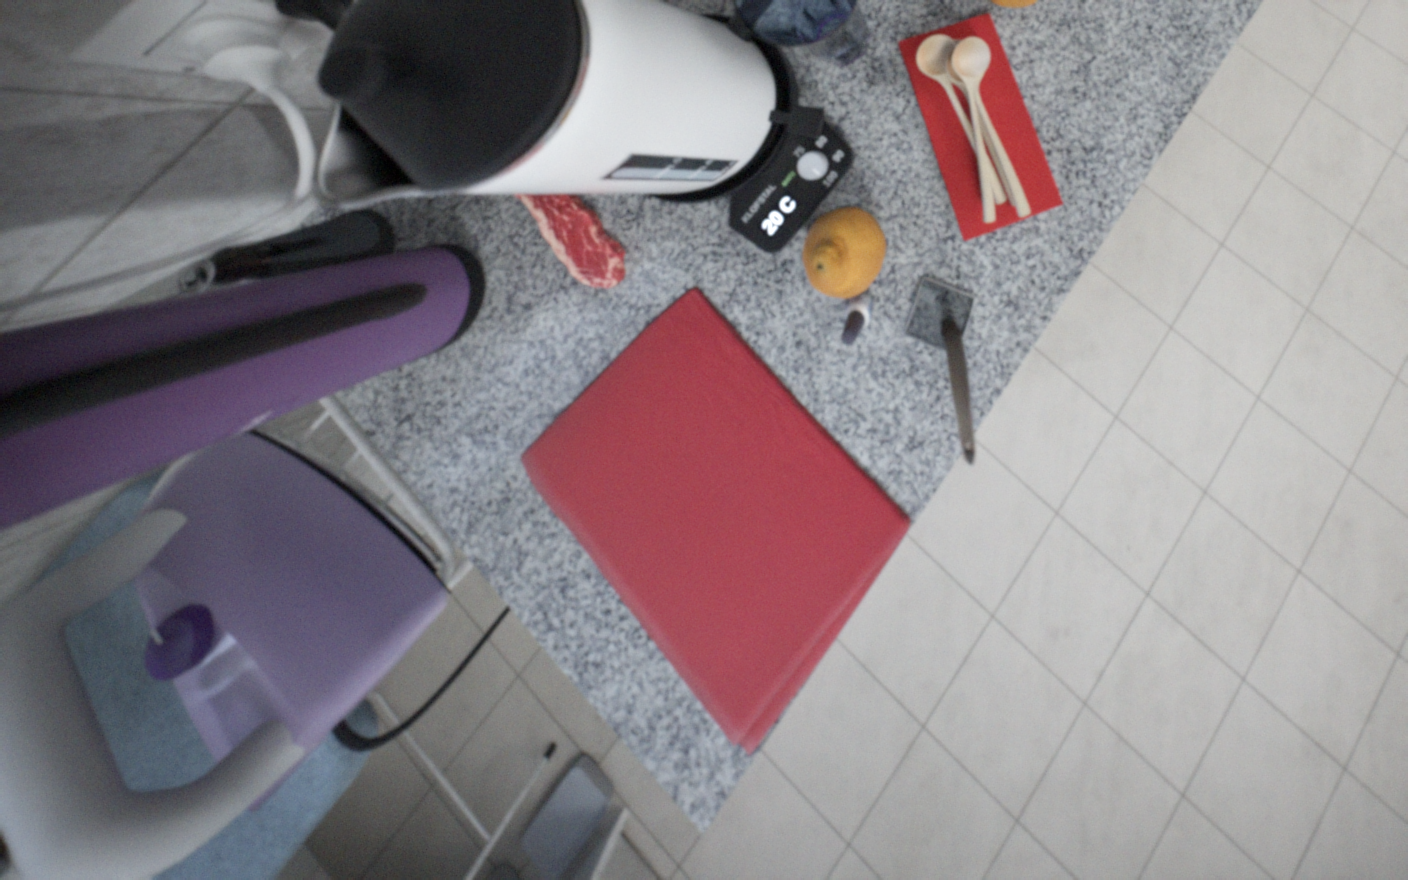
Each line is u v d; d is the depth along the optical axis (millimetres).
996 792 952
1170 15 405
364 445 363
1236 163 1251
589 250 351
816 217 366
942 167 366
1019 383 1130
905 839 934
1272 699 987
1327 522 1063
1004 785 954
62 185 244
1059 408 1117
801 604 303
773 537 313
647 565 308
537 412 334
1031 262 358
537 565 313
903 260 359
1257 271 1189
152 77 248
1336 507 1070
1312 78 1305
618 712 294
